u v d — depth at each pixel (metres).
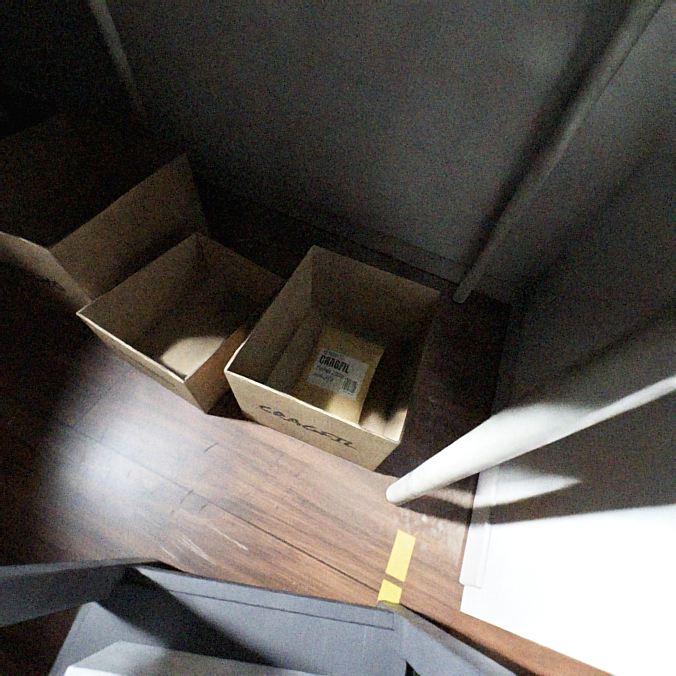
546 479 0.491
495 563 0.525
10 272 0.670
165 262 0.720
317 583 0.559
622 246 0.560
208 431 0.669
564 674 0.316
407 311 0.756
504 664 0.396
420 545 0.611
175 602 0.408
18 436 0.617
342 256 0.693
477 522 0.614
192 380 0.575
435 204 0.853
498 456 0.290
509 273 0.918
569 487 0.437
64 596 0.323
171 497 0.598
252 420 0.694
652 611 0.278
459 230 0.881
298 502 0.622
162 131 1.035
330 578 0.565
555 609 0.375
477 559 0.559
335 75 0.720
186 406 0.691
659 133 0.583
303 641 0.405
